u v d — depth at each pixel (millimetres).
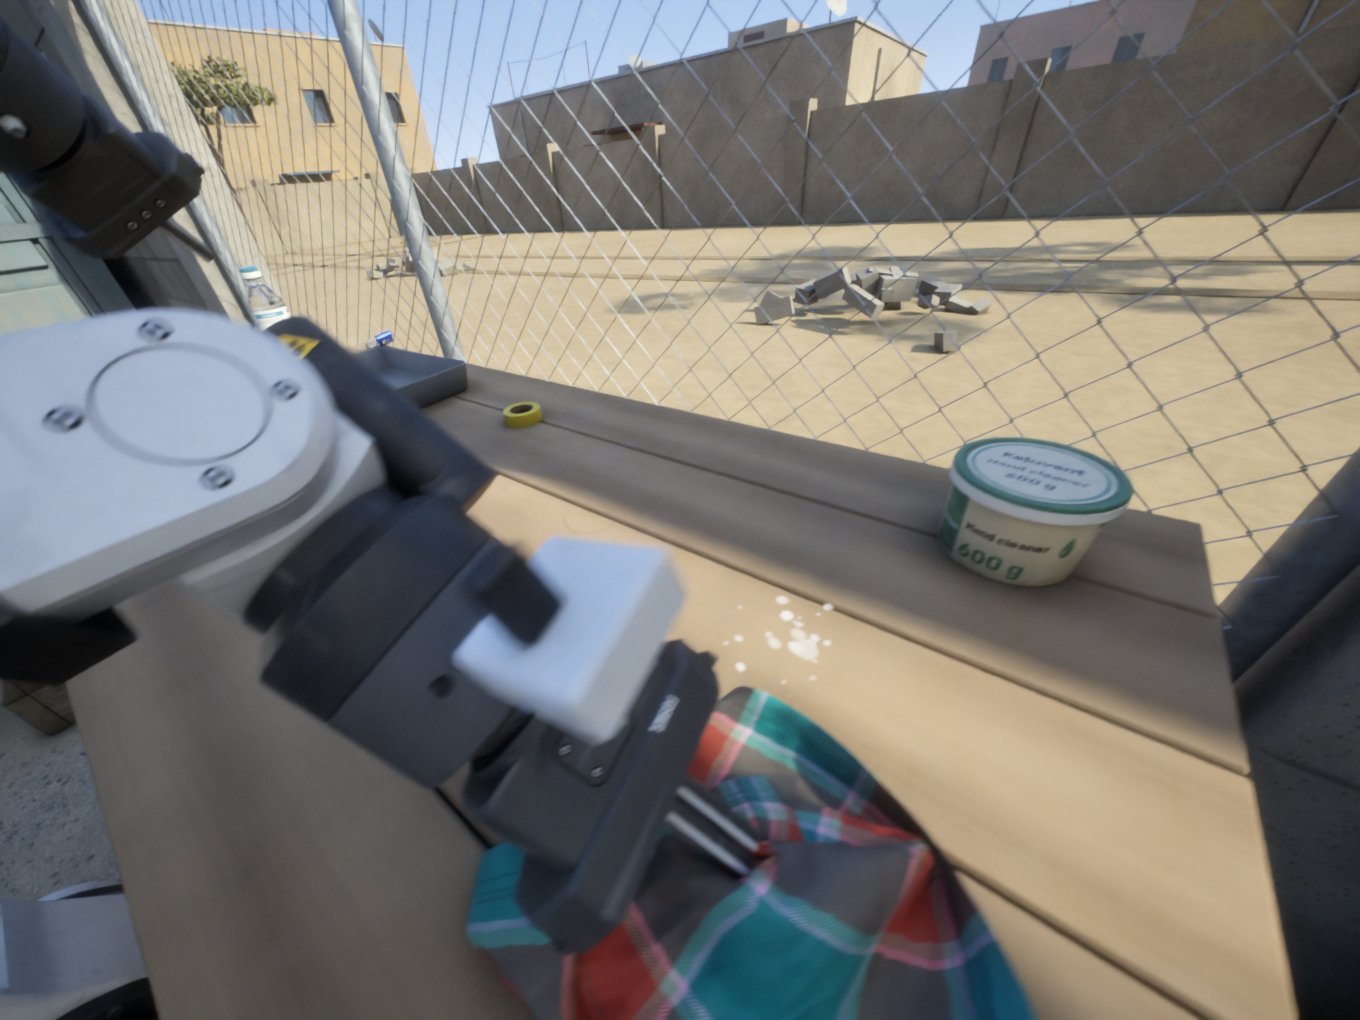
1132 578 388
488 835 274
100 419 114
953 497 411
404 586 147
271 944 241
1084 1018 198
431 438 194
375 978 227
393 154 1104
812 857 212
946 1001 202
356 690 144
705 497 537
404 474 190
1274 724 582
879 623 374
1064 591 383
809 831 240
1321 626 569
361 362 194
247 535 134
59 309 2862
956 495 405
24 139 322
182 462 119
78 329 117
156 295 3036
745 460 596
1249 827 246
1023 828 254
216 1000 226
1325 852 600
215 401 127
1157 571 392
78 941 399
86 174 367
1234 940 213
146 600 472
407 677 145
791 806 255
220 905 257
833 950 190
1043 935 220
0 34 300
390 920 245
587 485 579
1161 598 370
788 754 290
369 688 144
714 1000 202
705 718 204
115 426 115
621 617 87
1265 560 566
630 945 218
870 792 262
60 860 1091
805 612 388
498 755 168
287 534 145
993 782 274
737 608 398
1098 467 378
